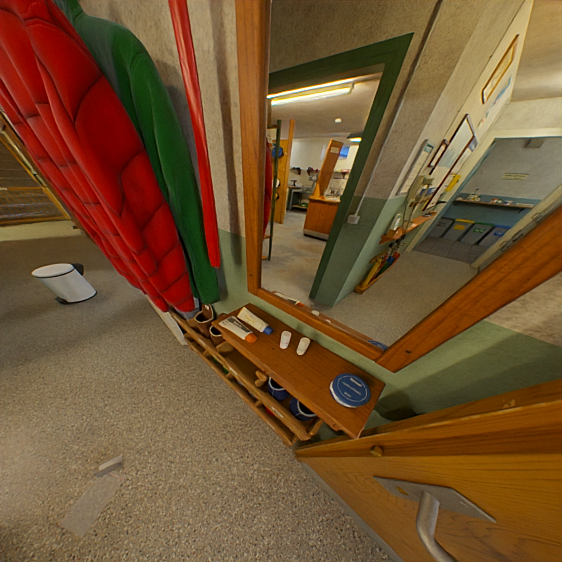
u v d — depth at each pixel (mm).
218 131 303
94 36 254
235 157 309
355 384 335
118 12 302
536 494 145
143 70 246
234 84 245
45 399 1103
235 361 868
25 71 219
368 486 407
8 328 1534
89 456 903
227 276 575
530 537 175
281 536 734
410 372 317
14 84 259
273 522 762
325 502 815
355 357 390
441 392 299
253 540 723
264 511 785
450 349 252
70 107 216
